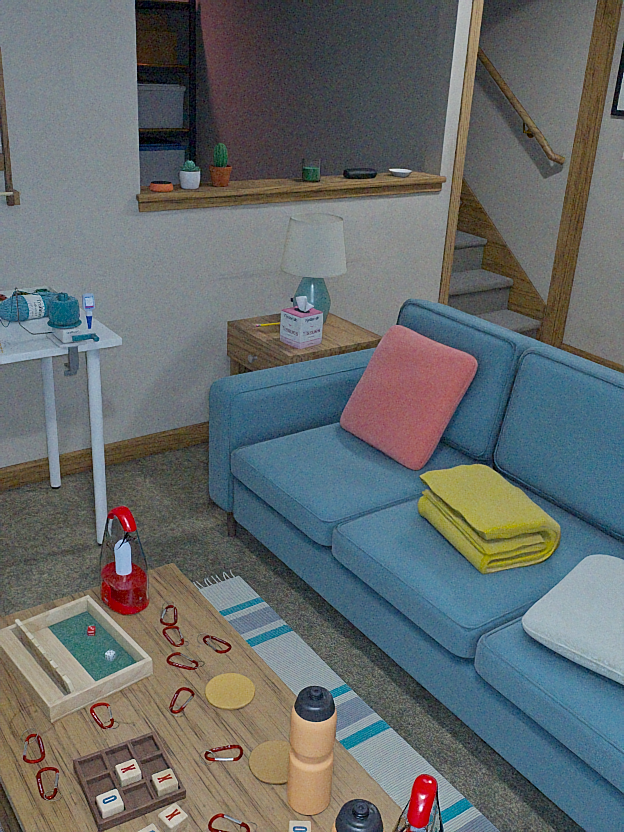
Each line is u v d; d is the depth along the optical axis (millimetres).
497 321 4929
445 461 2714
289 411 2863
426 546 2239
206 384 3627
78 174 2997
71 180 2990
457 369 2606
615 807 1711
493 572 2120
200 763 1535
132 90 3001
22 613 1896
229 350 3447
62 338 2514
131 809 1413
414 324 2869
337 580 2407
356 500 2460
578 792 1787
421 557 2194
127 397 3428
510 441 2557
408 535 2280
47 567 2804
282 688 1722
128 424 3475
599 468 2314
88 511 3140
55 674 1674
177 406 3581
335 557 2343
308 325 3144
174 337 3455
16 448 3229
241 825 1414
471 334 2694
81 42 2846
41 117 2858
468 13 3730
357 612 2353
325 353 3179
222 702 1667
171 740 1581
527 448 2504
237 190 3349
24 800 1442
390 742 2176
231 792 1480
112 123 3002
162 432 3577
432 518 2284
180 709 1645
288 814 1444
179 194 3212
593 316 4738
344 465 2656
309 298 3357
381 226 3873
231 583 2768
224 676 1735
